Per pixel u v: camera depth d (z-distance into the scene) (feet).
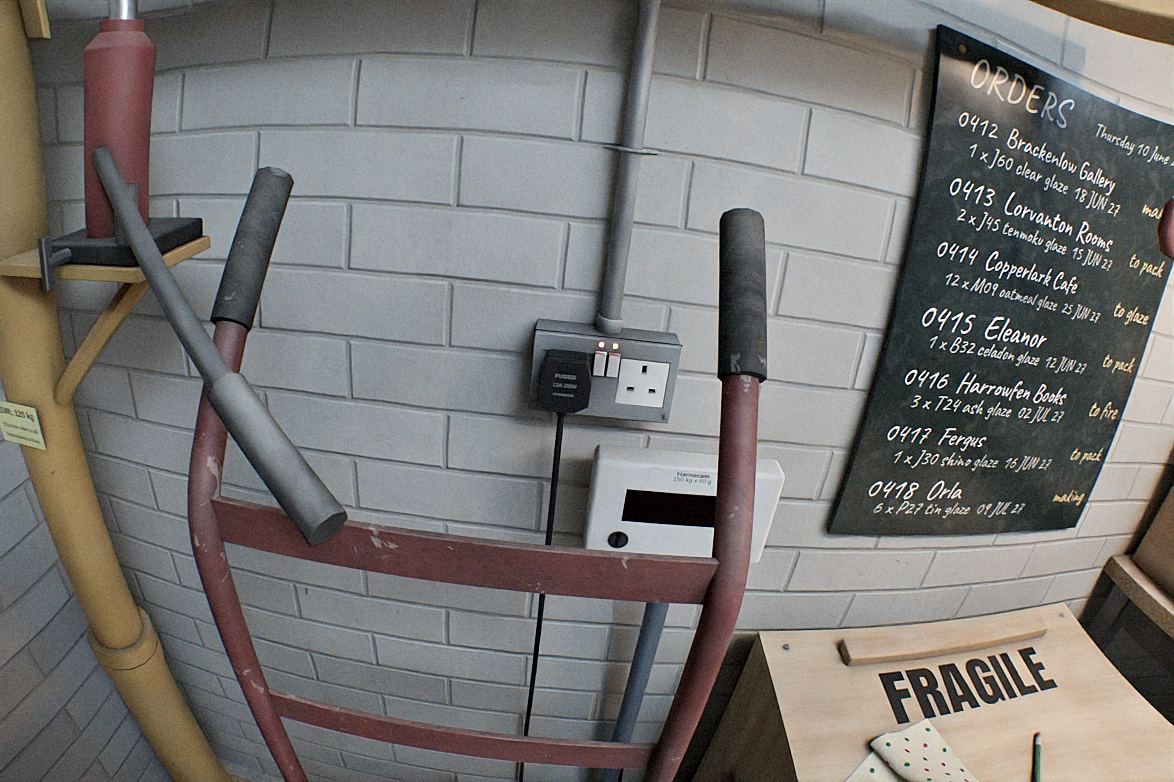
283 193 1.355
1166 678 3.349
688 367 2.253
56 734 2.146
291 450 0.982
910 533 2.500
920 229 1.999
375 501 2.473
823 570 2.627
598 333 2.101
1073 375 2.216
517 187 2.012
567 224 2.060
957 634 2.459
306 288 2.133
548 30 1.816
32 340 1.492
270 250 1.335
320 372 2.257
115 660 1.958
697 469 2.108
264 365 2.245
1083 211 1.934
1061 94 1.757
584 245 2.087
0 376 1.499
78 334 2.183
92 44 1.152
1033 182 1.906
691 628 2.744
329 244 2.074
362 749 3.204
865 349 2.227
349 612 2.723
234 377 1.013
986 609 2.808
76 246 1.280
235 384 1.002
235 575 2.664
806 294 2.149
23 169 1.329
